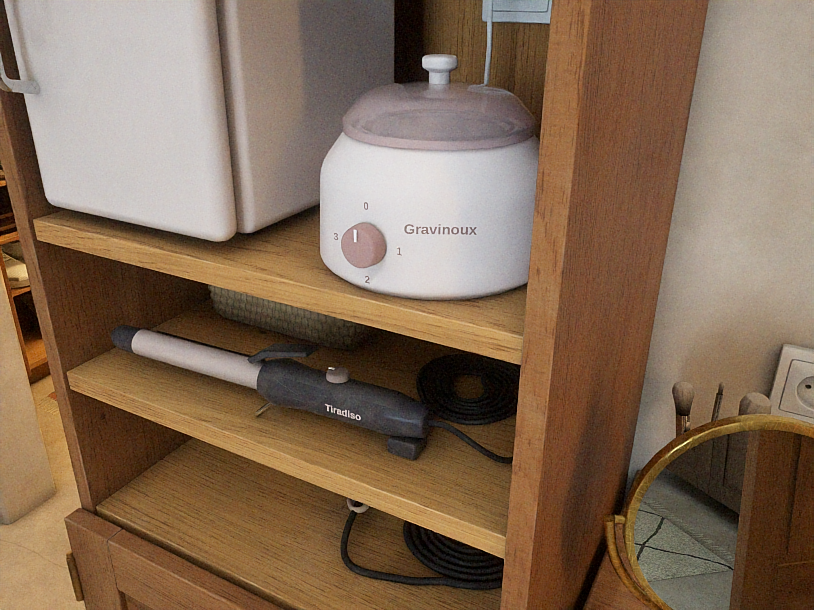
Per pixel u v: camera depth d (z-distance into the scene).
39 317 0.641
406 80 0.805
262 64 0.505
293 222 0.594
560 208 0.361
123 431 0.738
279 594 0.622
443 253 0.431
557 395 0.423
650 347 0.789
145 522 0.704
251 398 0.619
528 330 0.396
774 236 0.686
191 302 0.788
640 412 0.824
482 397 0.614
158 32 0.462
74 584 0.744
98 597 0.740
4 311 1.695
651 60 0.465
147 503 0.730
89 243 0.571
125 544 0.681
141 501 0.732
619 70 0.392
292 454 0.546
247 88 0.496
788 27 0.620
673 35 0.517
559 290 0.378
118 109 0.507
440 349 0.703
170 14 0.452
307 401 0.559
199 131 0.477
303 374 0.567
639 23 0.412
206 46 0.456
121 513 0.716
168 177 0.507
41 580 1.661
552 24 0.330
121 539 0.687
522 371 0.407
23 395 1.787
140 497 0.738
